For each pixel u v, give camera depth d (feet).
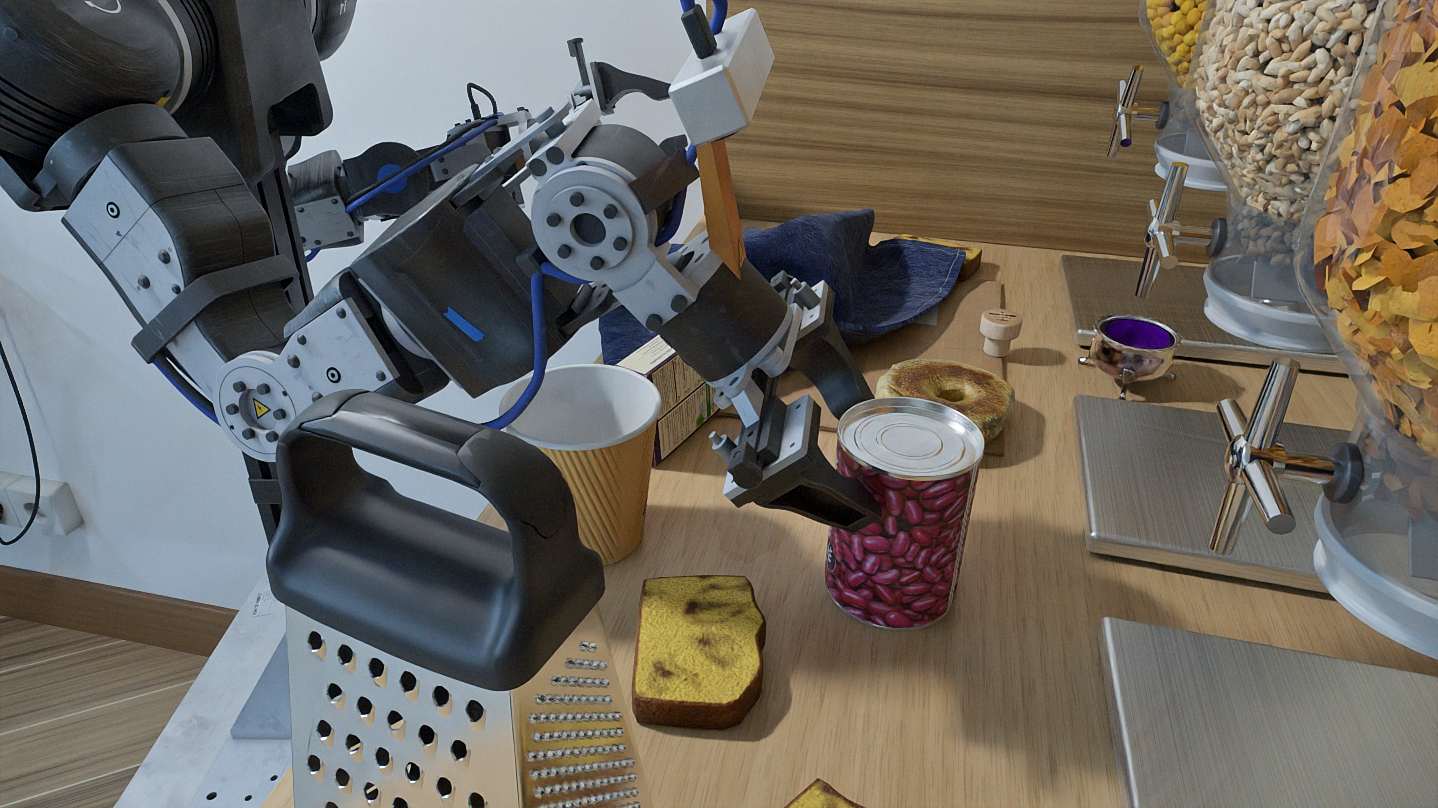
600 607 1.722
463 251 1.438
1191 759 1.394
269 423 1.655
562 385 1.862
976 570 1.824
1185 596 1.774
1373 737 1.438
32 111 1.607
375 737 1.015
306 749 1.080
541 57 3.390
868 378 2.425
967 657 1.633
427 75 3.530
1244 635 1.692
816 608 1.728
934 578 1.628
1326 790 1.357
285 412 1.613
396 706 0.981
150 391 4.701
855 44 3.052
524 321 1.493
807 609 1.725
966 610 1.730
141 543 5.308
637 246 1.361
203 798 3.022
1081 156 3.056
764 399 1.463
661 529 1.915
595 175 1.309
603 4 3.247
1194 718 1.458
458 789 0.982
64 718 5.247
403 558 0.949
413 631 0.911
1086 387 2.431
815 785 1.346
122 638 5.732
